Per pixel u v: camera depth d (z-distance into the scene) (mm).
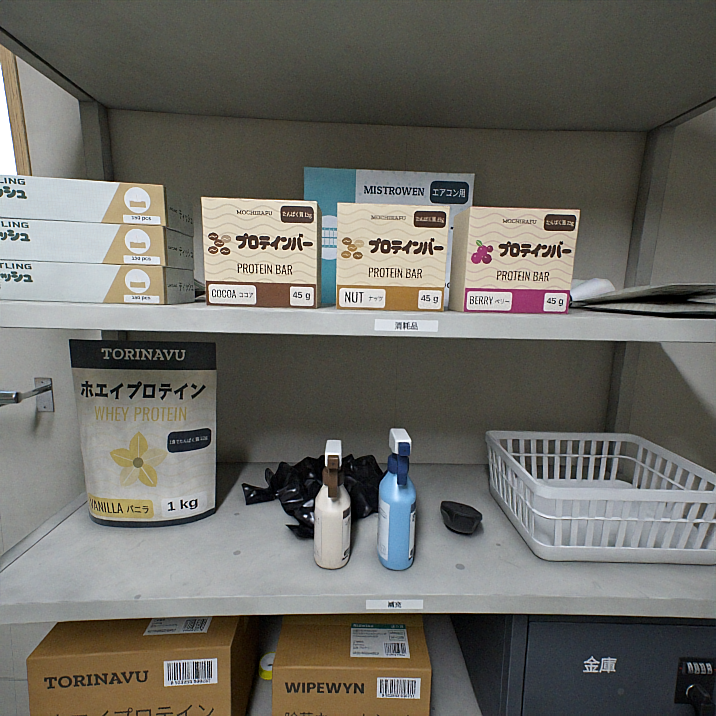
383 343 980
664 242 968
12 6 569
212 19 567
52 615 571
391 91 746
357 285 571
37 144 882
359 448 1022
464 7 529
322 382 990
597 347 1003
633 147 930
